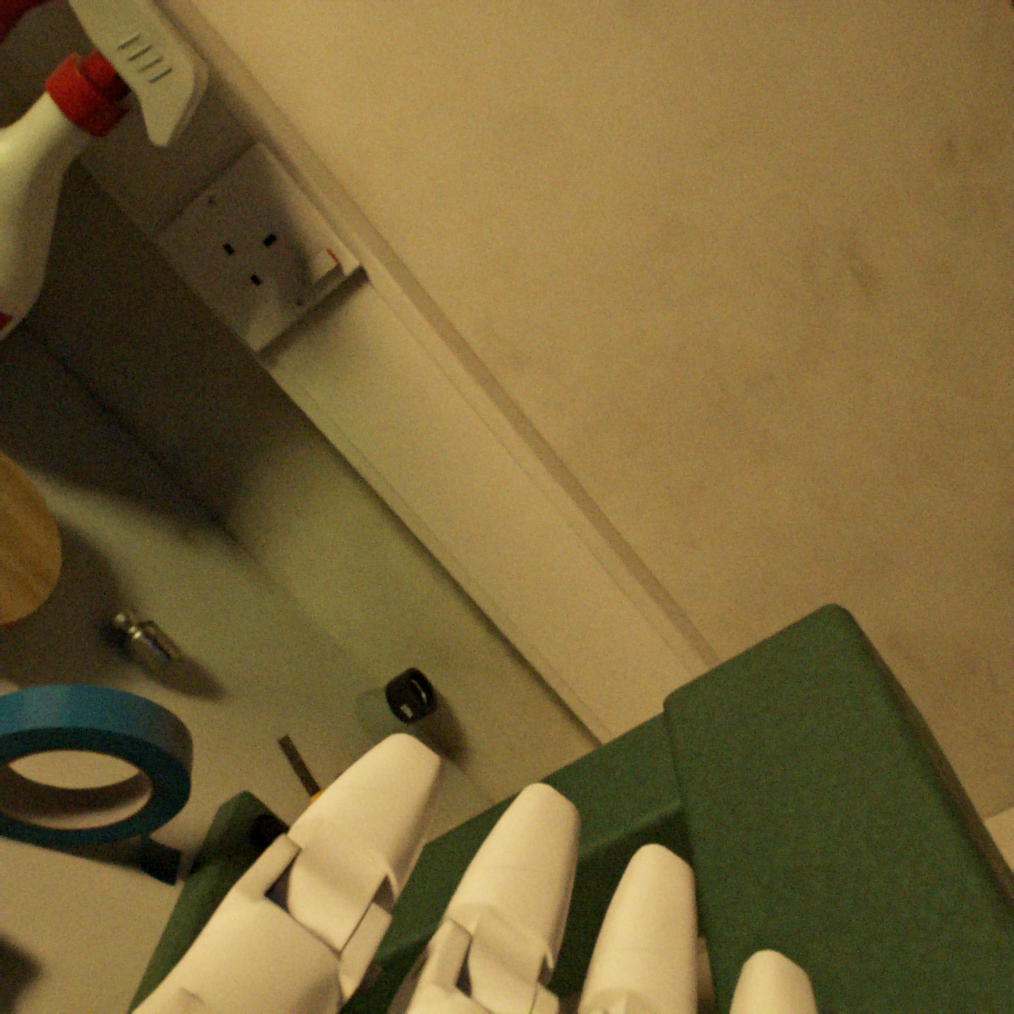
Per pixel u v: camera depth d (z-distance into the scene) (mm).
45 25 459
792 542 620
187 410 604
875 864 282
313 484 622
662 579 639
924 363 561
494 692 690
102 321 580
